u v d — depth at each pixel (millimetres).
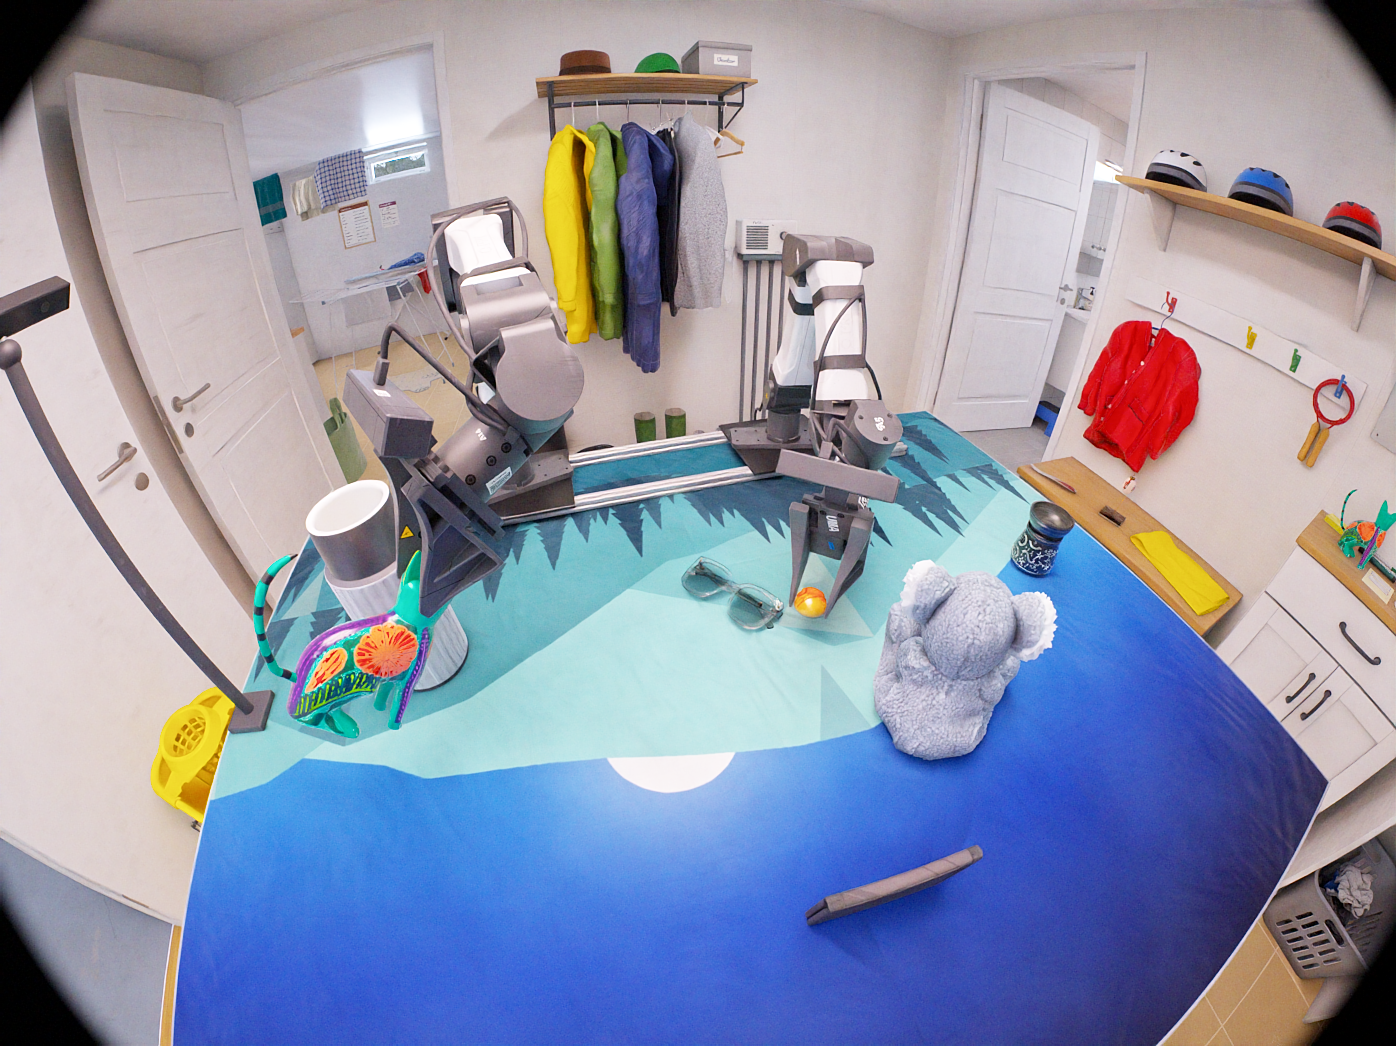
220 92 906
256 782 371
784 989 276
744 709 501
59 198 432
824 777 434
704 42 1241
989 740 449
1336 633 549
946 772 425
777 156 1798
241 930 241
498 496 766
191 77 772
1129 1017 190
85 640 547
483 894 331
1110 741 421
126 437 695
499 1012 249
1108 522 1338
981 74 1500
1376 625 447
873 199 2012
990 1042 213
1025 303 2346
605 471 889
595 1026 249
